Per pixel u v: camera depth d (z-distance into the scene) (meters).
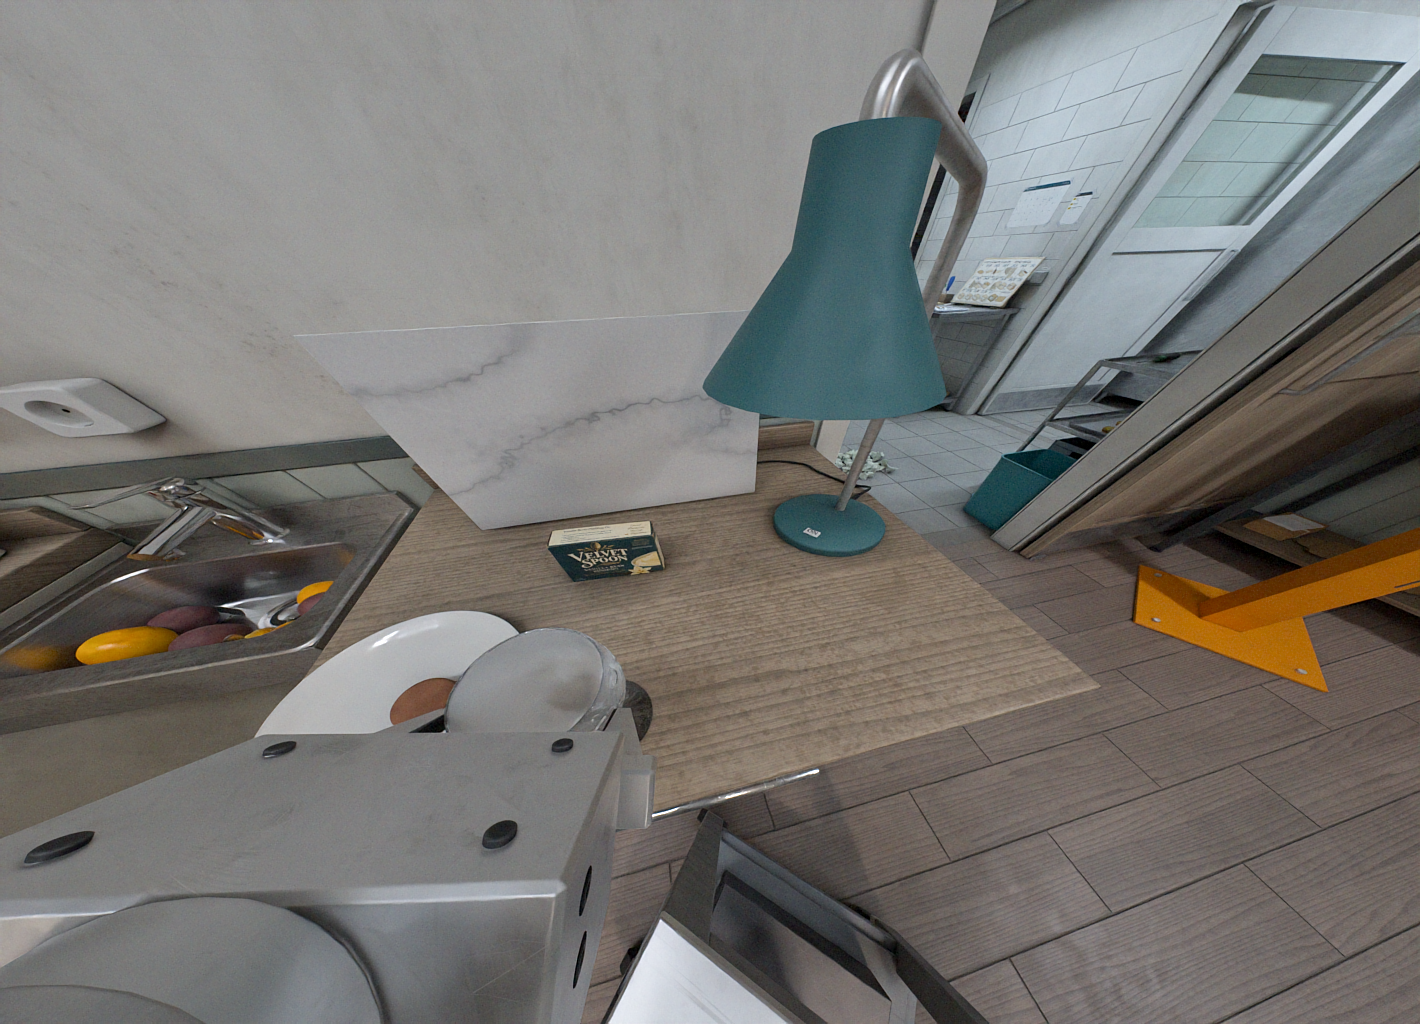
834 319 0.150
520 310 0.422
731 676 0.312
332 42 0.260
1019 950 0.652
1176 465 1.038
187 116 0.272
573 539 0.355
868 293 0.145
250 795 0.080
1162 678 1.054
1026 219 2.065
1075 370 2.580
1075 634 1.181
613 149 0.333
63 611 0.447
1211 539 1.544
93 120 0.265
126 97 0.260
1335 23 1.343
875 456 2.196
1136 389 2.675
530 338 0.310
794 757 0.260
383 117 0.291
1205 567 1.411
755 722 0.280
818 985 0.467
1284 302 0.753
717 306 0.466
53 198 0.289
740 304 0.471
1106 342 2.419
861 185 0.126
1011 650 0.325
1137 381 2.658
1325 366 0.781
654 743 0.270
